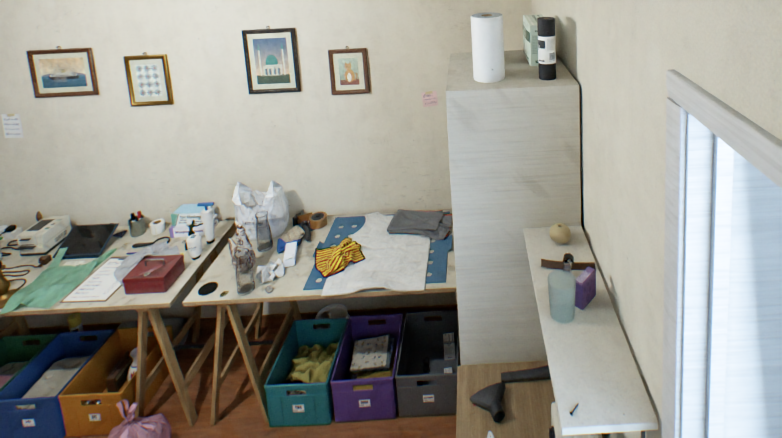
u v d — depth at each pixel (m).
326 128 2.883
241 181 2.921
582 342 1.194
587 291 1.304
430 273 2.405
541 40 1.634
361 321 2.798
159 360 2.581
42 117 2.835
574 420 1.006
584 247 1.546
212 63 2.810
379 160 2.920
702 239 0.845
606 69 1.294
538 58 1.662
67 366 2.664
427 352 2.807
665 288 0.912
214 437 2.385
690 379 0.886
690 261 0.851
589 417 1.011
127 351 2.775
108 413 2.399
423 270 2.416
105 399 2.387
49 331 3.026
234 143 2.884
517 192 1.639
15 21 2.748
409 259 2.501
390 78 2.847
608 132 1.303
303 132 2.884
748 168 0.827
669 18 0.870
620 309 1.269
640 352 1.121
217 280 2.421
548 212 1.652
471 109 1.592
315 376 2.571
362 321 2.798
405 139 2.904
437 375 2.404
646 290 1.060
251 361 2.416
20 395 2.510
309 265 2.502
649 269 1.035
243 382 2.676
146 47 2.787
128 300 2.311
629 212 1.154
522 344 1.726
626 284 1.205
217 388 2.425
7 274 2.535
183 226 2.792
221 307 2.348
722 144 0.807
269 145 2.891
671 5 0.858
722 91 0.696
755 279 0.859
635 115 1.078
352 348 2.800
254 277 2.431
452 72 1.791
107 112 2.839
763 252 0.852
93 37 2.772
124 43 2.781
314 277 2.406
